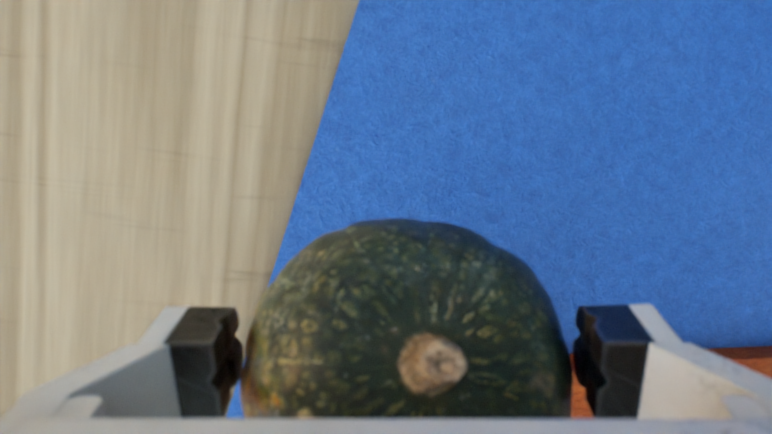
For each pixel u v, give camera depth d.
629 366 0.110
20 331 0.204
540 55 0.195
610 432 0.073
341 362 0.106
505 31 0.193
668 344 0.107
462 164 0.200
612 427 0.074
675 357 0.103
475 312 0.113
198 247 0.203
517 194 0.204
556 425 0.075
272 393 0.109
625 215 0.208
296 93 0.196
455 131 0.198
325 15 0.192
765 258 0.215
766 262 0.215
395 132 0.197
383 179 0.199
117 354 0.106
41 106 0.191
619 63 0.198
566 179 0.204
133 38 0.189
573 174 0.204
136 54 0.190
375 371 0.107
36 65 0.188
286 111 0.197
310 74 0.195
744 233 0.212
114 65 0.190
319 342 0.108
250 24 0.191
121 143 0.195
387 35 0.191
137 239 0.201
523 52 0.195
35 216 0.197
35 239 0.199
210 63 0.192
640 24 0.196
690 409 0.102
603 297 0.213
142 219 0.200
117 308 0.205
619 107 0.200
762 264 0.215
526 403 0.109
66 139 0.193
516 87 0.197
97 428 0.076
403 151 0.198
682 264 0.213
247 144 0.198
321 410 0.105
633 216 0.208
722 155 0.206
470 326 0.113
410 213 0.202
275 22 0.191
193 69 0.192
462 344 0.112
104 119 0.193
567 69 0.197
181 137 0.196
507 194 0.203
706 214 0.210
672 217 0.209
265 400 0.110
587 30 0.195
